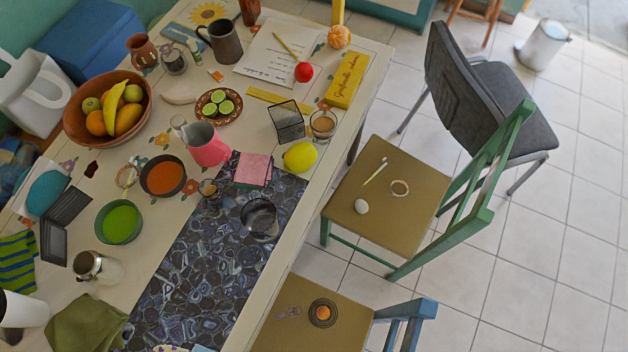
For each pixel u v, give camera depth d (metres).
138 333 0.714
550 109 1.898
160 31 1.079
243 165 0.862
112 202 0.778
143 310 0.734
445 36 1.024
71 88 1.322
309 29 1.082
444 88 1.119
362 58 1.002
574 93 1.953
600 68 2.051
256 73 1.005
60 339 0.689
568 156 1.767
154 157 0.826
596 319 1.413
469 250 1.557
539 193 1.676
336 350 0.983
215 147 0.822
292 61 1.024
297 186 0.861
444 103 1.160
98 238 0.740
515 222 1.613
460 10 2.240
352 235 1.587
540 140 1.241
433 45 1.141
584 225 1.603
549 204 1.651
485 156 0.957
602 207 1.642
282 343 0.990
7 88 1.139
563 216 1.624
